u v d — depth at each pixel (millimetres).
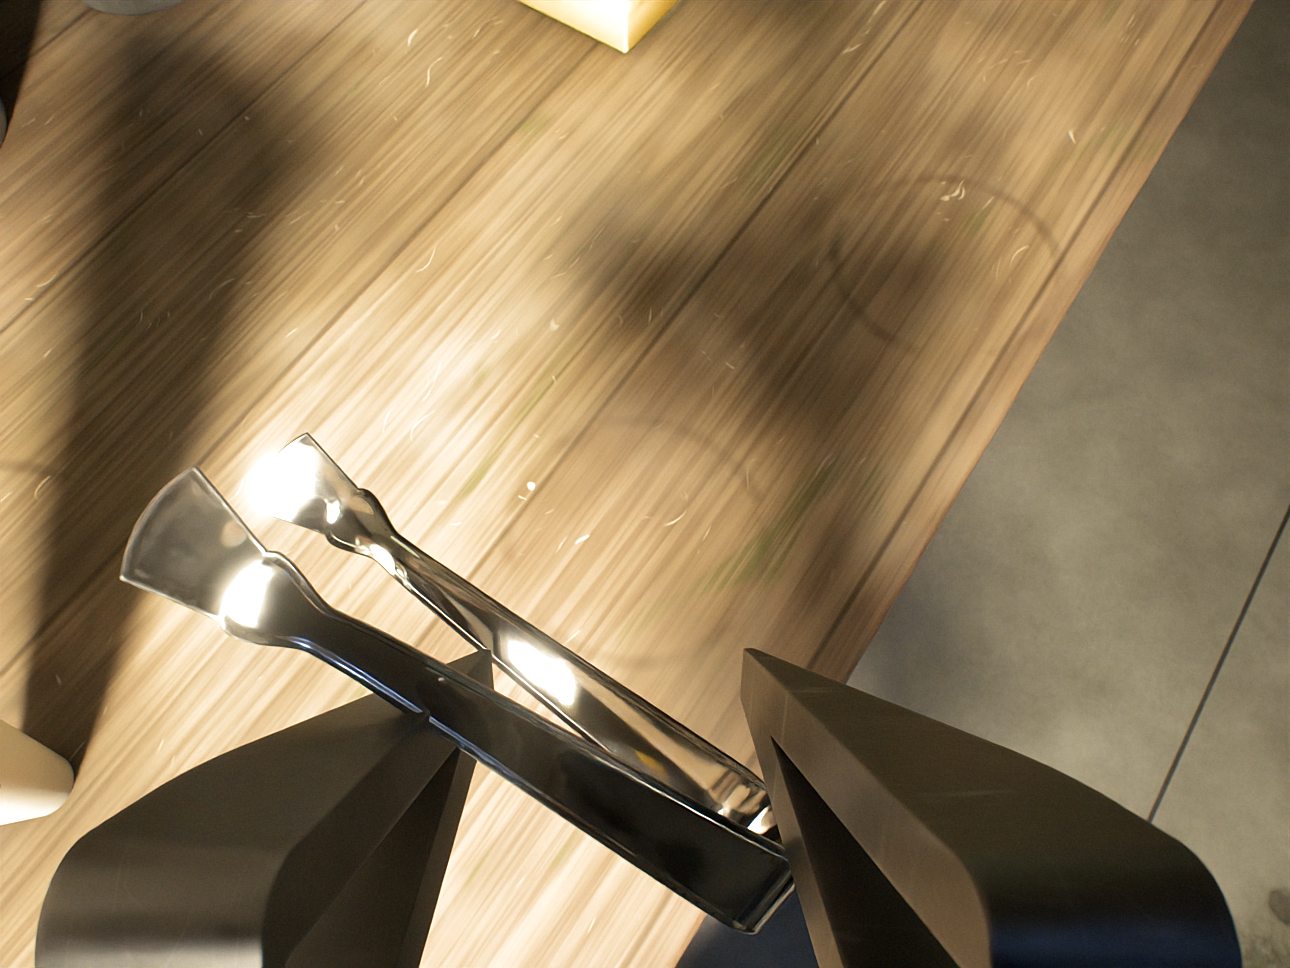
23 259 400
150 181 415
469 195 402
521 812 297
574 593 326
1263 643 1197
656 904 284
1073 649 1206
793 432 348
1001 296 368
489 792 300
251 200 407
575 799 117
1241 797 1123
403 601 328
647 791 118
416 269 387
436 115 423
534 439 352
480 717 111
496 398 360
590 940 281
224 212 405
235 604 100
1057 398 1357
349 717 106
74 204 411
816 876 108
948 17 433
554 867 290
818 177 397
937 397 351
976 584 1248
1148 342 1388
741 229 388
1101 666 1195
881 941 101
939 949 100
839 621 318
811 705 110
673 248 385
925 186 393
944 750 92
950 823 75
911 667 1207
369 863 112
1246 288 1418
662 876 121
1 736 261
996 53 422
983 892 67
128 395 369
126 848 72
